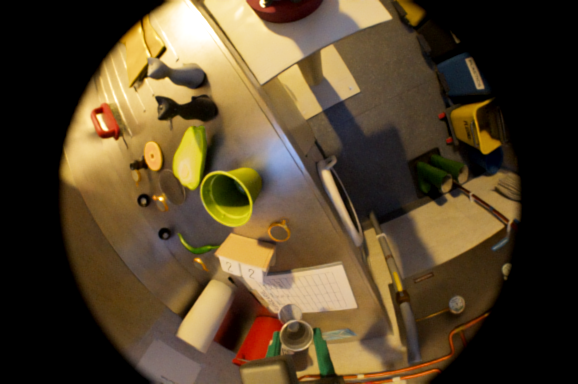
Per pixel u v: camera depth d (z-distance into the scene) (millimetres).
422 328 430
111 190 385
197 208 376
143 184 396
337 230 308
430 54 610
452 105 739
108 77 259
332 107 973
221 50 206
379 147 1013
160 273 442
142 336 288
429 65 675
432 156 890
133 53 209
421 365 297
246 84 227
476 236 545
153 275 418
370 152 1042
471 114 509
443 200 904
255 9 203
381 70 792
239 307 574
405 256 794
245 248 343
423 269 654
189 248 419
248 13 238
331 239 330
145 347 273
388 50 716
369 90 870
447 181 715
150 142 314
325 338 565
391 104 873
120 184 421
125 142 346
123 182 424
